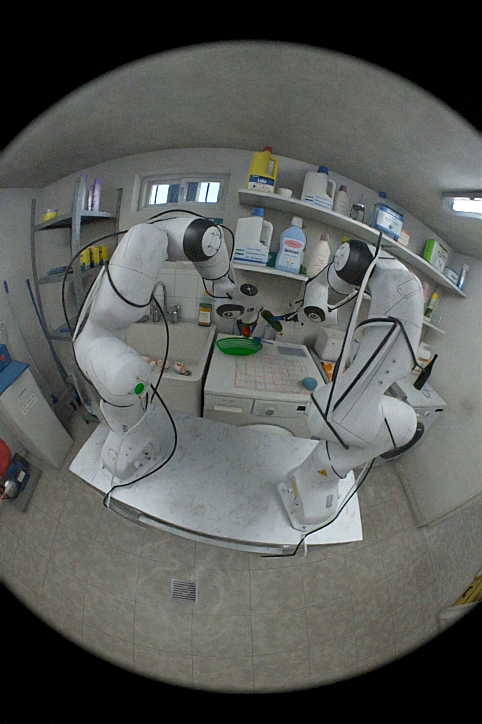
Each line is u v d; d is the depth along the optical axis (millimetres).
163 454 530
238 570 713
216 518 402
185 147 569
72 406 1387
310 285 716
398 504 1091
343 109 173
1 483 375
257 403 838
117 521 783
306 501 405
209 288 1127
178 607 431
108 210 740
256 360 1038
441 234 734
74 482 862
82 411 1388
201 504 428
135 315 320
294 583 647
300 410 875
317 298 691
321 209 650
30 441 664
